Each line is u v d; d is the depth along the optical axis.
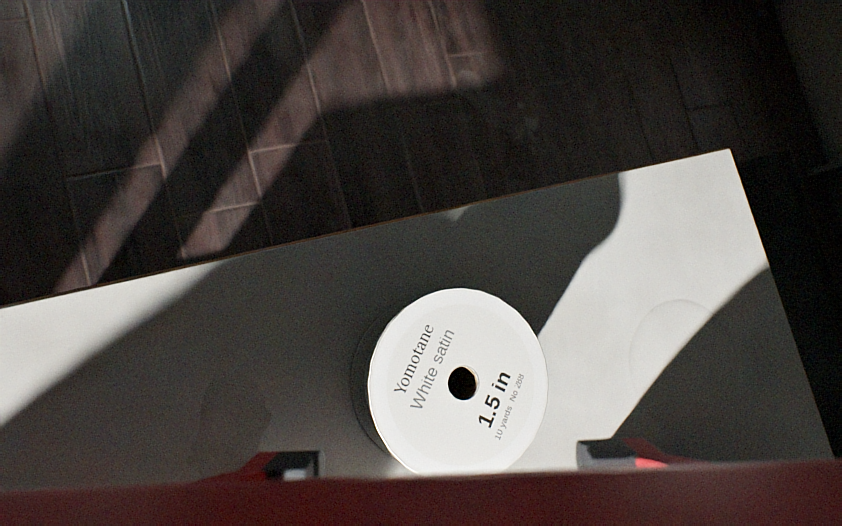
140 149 1.087
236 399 0.253
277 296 0.266
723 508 0.063
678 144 1.511
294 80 1.208
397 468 0.270
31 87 1.047
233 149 1.142
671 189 0.351
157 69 1.124
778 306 0.362
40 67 1.060
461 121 1.317
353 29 1.272
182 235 1.084
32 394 0.230
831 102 1.630
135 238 1.057
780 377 0.352
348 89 1.243
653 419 0.318
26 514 0.071
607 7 1.518
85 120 1.066
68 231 1.025
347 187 1.203
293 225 1.153
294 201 1.162
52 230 1.017
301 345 0.266
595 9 1.504
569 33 1.462
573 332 0.312
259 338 0.260
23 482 0.224
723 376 0.339
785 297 1.529
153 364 0.245
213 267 0.260
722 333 0.344
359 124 1.237
